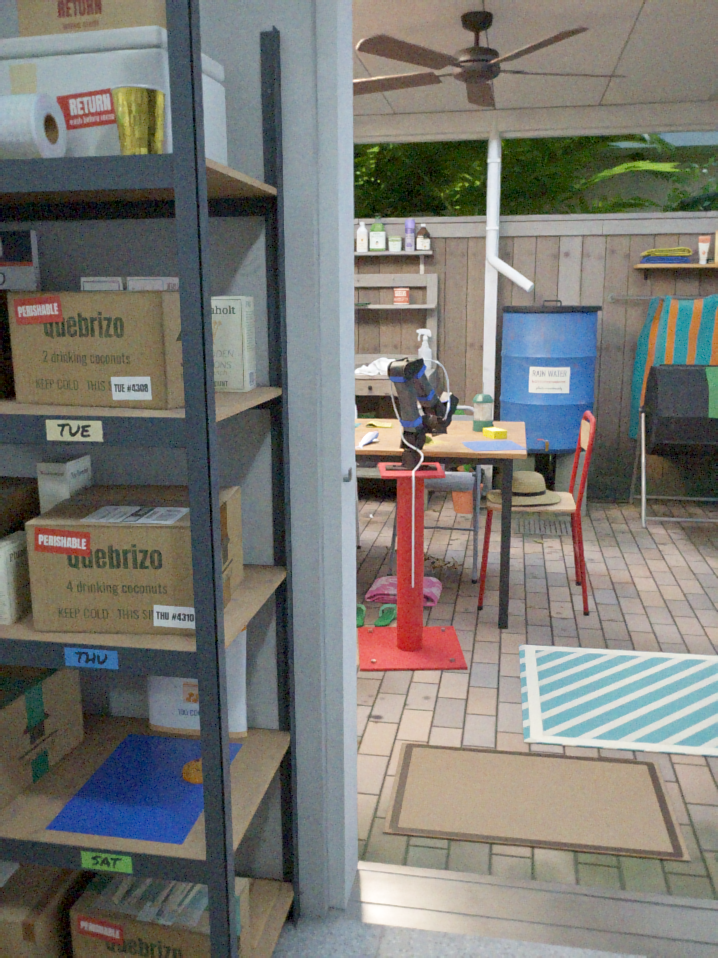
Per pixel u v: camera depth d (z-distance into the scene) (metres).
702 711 2.783
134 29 1.236
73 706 1.705
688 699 2.866
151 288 1.525
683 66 4.244
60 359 1.349
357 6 3.340
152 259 1.639
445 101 4.985
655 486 5.659
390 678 3.047
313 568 1.710
